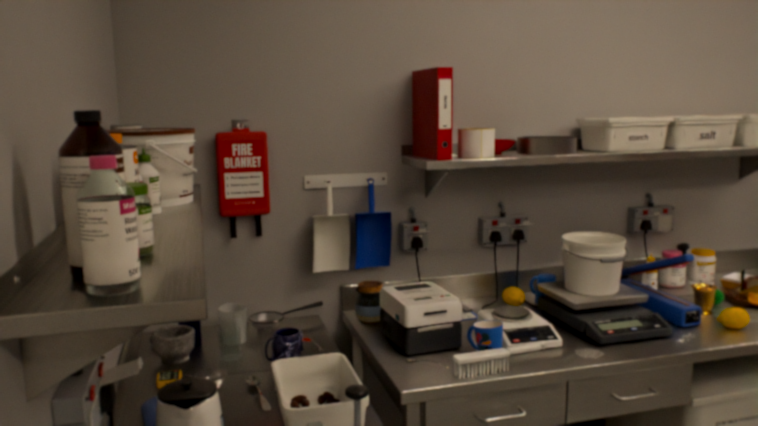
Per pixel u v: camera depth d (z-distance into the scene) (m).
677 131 2.503
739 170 2.875
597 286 2.225
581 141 2.637
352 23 2.316
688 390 2.068
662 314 2.299
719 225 2.896
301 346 1.975
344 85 2.344
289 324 2.326
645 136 2.457
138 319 0.816
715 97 2.779
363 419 1.482
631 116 2.684
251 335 2.221
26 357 0.878
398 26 2.362
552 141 2.339
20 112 0.948
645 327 2.114
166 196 1.602
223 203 2.253
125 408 1.696
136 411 1.679
